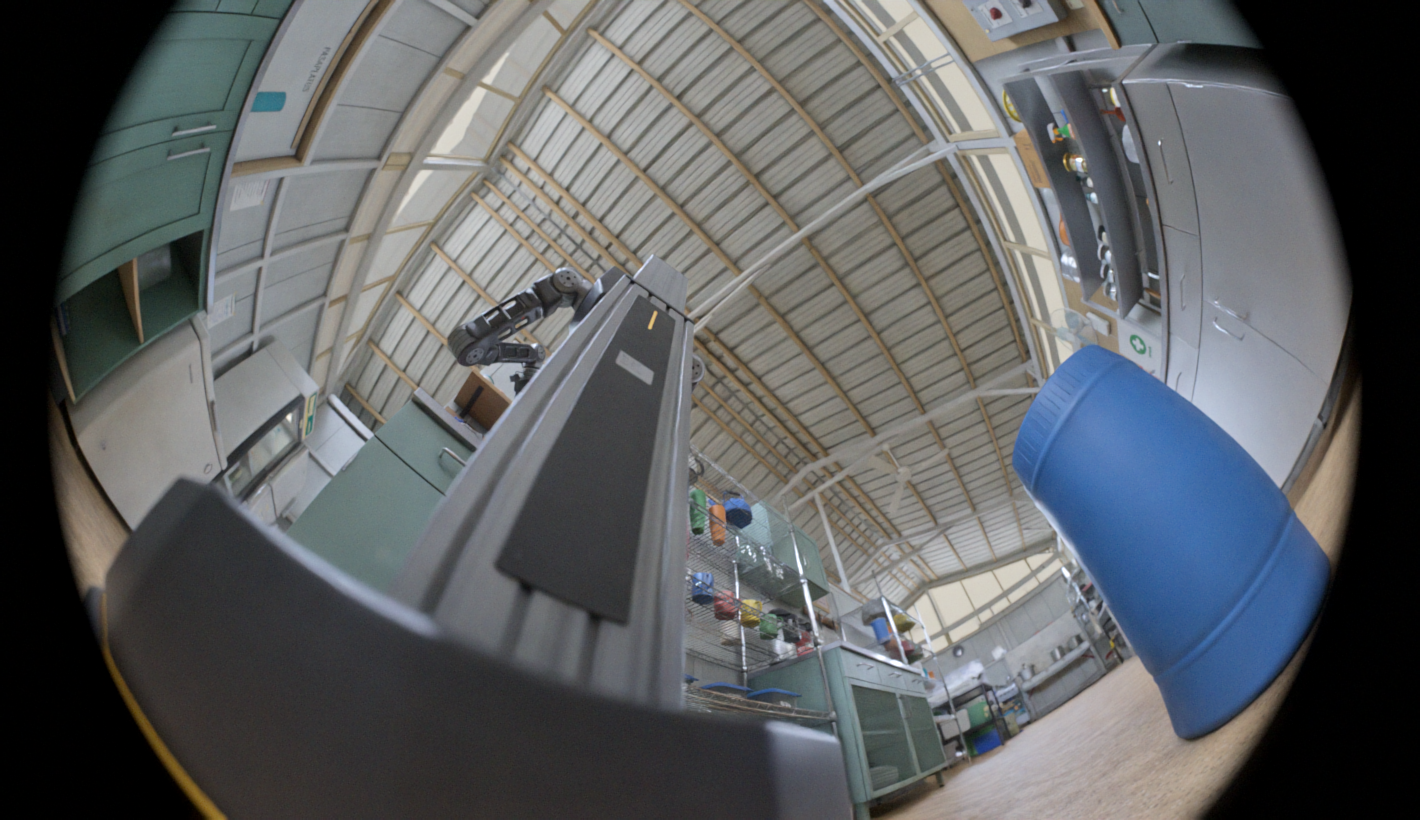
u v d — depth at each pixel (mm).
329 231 1635
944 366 3700
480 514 176
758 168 2893
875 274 3273
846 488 5397
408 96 1395
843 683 1175
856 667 1300
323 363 2655
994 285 2952
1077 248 1252
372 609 53
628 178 3167
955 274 3025
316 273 1766
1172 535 187
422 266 3323
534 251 3575
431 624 59
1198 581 122
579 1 2002
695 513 1556
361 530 448
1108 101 600
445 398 3786
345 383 3288
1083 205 1134
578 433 272
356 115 1131
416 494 590
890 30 1437
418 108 1880
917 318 3440
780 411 4670
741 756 74
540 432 249
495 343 905
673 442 365
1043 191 1481
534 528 188
